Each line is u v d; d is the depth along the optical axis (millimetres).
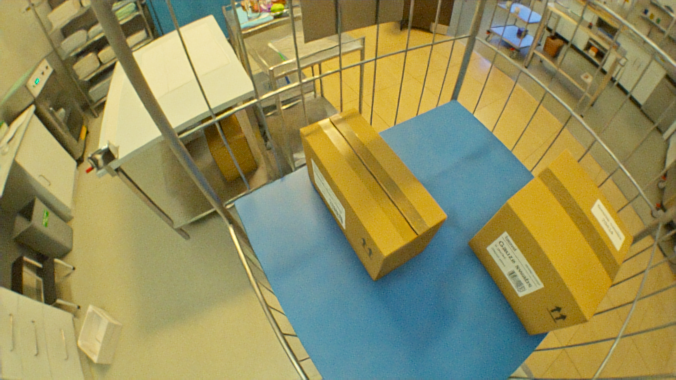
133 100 1026
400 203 436
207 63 1125
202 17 2246
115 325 1136
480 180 650
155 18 1958
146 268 1433
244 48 382
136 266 1435
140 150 863
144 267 1436
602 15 2325
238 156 1422
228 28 1616
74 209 1661
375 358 440
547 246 352
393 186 454
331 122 558
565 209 385
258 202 632
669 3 1294
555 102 2269
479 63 2577
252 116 1176
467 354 427
